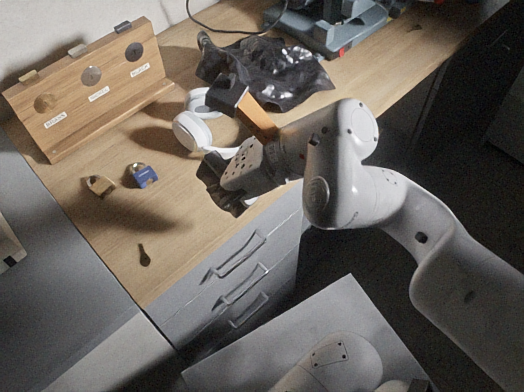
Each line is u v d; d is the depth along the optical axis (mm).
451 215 432
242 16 1183
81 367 746
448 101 1448
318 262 1624
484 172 1964
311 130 485
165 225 812
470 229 1797
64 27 951
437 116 1465
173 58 1087
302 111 969
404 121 1441
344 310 857
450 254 353
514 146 1853
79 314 717
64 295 736
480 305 321
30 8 868
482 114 2172
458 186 1923
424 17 1166
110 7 1003
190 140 864
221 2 1226
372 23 1100
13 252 742
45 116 851
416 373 783
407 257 1734
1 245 711
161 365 1038
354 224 463
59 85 830
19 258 761
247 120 532
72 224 818
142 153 912
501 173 1958
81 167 896
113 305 725
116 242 794
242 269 1018
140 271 760
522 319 299
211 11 1201
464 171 1970
